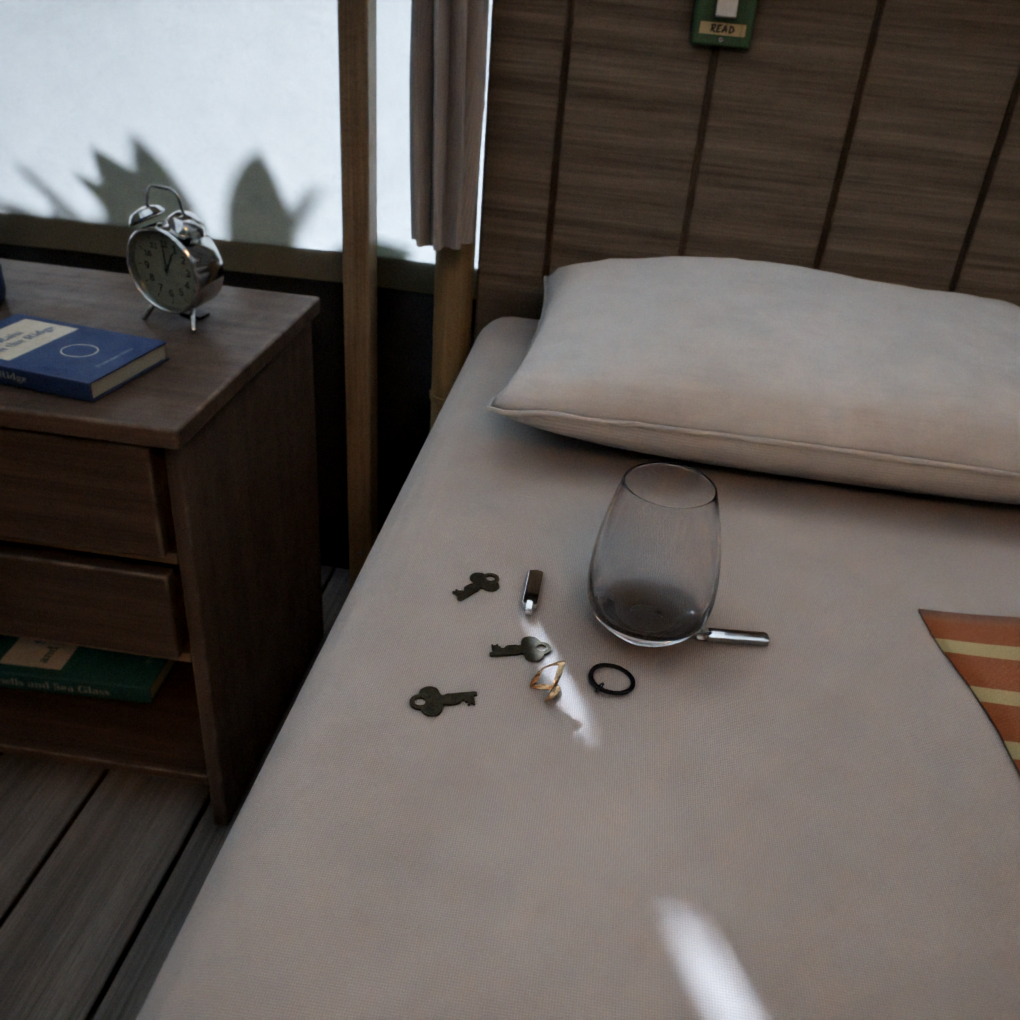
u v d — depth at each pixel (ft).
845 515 2.556
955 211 3.499
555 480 2.596
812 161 3.471
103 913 3.287
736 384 2.473
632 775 1.654
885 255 3.611
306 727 1.712
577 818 1.559
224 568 3.258
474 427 2.849
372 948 1.324
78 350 2.936
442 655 1.898
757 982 1.330
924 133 3.377
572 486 2.573
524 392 2.518
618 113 3.468
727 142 3.473
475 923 1.373
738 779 1.668
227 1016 1.224
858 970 1.360
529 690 1.827
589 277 3.051
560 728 1.742
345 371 4.316
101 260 4.387
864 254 3.618
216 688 3.334
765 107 3.397
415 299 4.292
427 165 3.257
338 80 3.848
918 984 1.349
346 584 5.124
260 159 4.041
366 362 4.278
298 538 4.068
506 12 3.343
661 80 3.394
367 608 2.028
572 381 2.504
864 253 3.616
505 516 2.402
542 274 3.813
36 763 3.849
